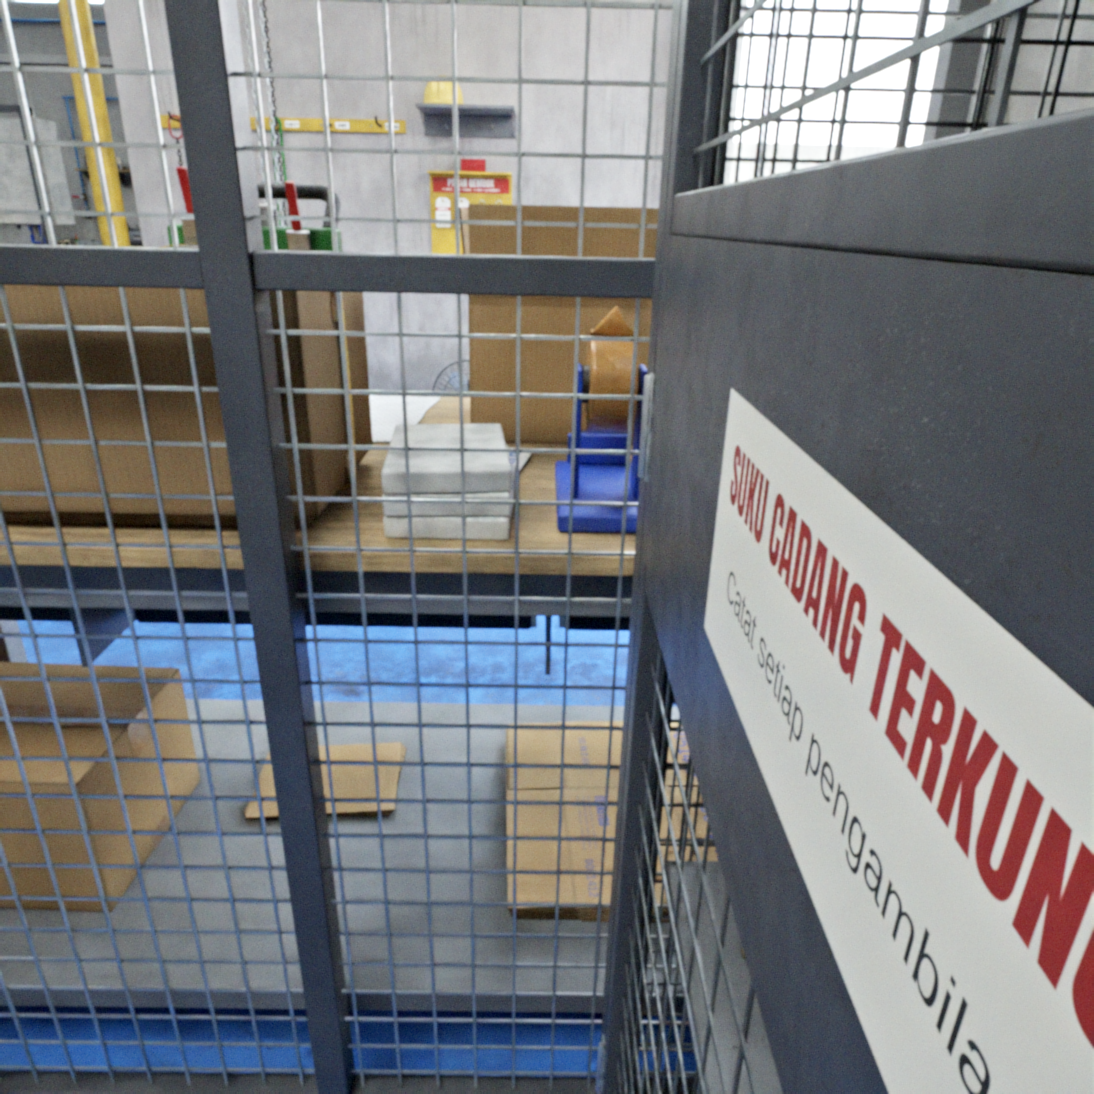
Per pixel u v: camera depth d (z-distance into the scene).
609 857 1.232
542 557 0.779
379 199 4.212
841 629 0.216
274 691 0.781
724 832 0.350
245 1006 1.061
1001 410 0.144
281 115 4.057
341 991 0.974
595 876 1.196
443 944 1.118
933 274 0.170
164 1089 1.031
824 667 0.229
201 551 0.776
